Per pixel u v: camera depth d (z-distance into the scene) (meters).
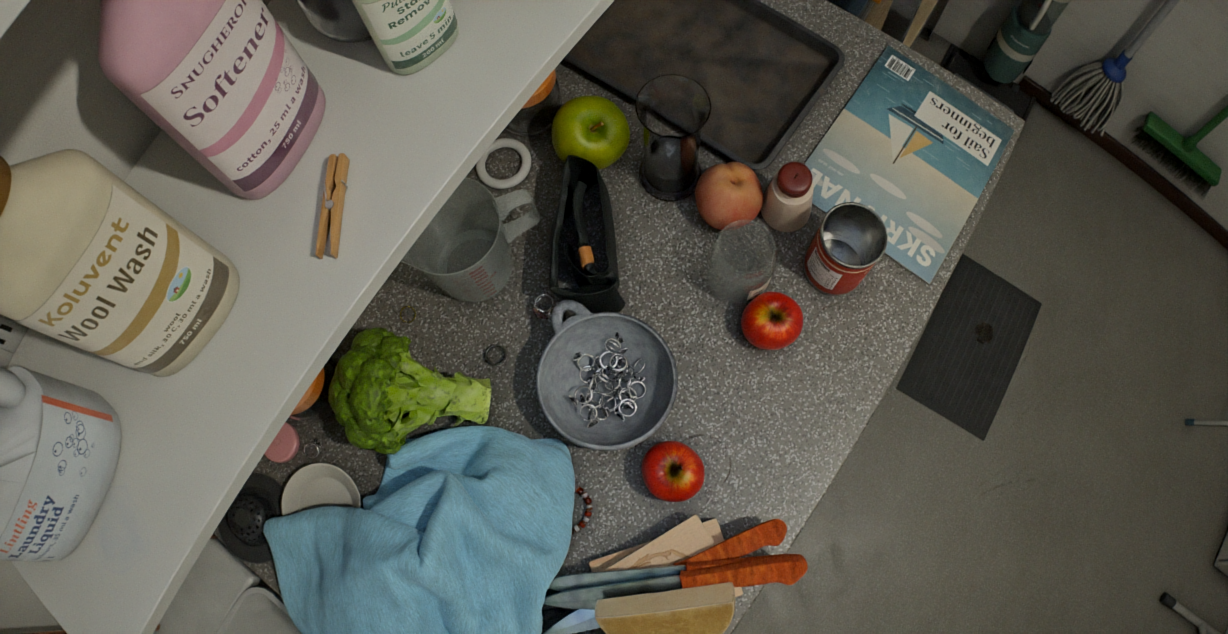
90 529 0.451
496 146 0.971
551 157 0.974
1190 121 1.587
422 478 0.807
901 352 0.892
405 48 0.491
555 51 0.523
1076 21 1.617
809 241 0.931
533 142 0.981
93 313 0.363
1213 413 1.705
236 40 0.389
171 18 0.336
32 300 0.317
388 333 0.839
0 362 0.491
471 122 0.511
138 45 0.330
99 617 0.435
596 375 0.874
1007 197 1.886
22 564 0.446
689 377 0.897
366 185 0.503
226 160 0.443
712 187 0.872
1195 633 1.557
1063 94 1.757
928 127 0.959
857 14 1.213
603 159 0.903
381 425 0.776
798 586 1.676
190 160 0.518
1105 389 1.744
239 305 0.487
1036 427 1.733
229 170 0.454
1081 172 1.896
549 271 0.936
